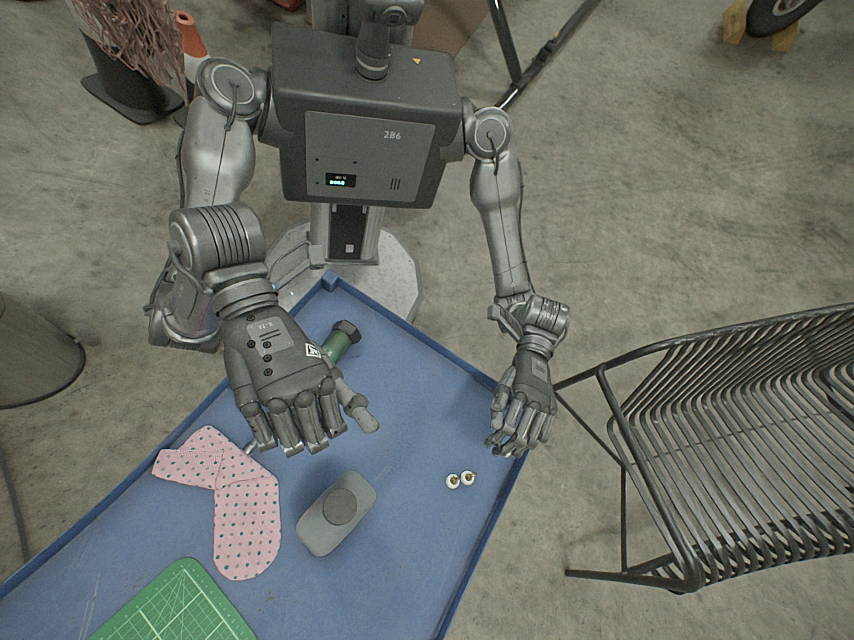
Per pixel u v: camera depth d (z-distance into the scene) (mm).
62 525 1386
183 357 1644
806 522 1422
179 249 464
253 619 670
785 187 2920
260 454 763
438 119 920
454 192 2303
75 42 2125
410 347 912
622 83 3058
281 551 711
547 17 3180
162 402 1565
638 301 2268
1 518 1380
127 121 2023
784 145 3098
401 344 911
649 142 2854
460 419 870
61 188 1823
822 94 3370
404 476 801
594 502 1764
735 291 2451
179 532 694
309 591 697
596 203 2510
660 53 3291
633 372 2074
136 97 2005
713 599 1719
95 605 651
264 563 698
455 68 2731
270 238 1938
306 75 854
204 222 455
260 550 703
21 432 1461
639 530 1759
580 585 1622
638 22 3389
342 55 901
